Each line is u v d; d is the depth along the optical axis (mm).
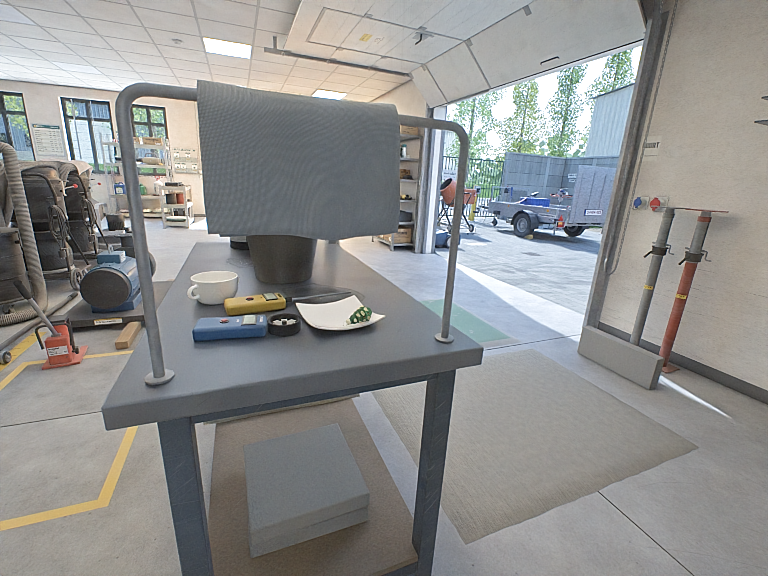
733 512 1271
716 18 2063
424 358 641
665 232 2263
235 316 775
